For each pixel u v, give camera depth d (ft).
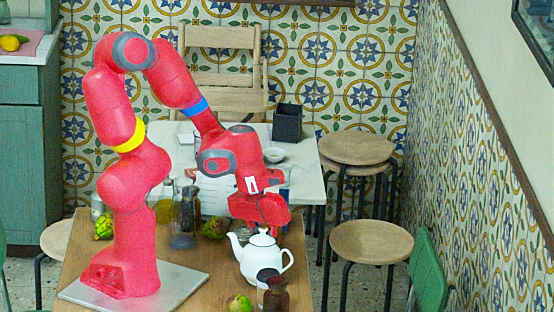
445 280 10.965
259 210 10.907
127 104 10.324
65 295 10.755
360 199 16.998
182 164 13.446
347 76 16.606
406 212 16.673
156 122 14.461
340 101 16.760
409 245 13.971
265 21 16.260
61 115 16.794
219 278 11.235
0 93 15.011
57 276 15.812
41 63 14.810
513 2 10.290
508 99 10.678
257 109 14.658
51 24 15.506
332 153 15.813
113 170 10.233
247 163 10.734
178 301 10.756
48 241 13.660
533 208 9.483
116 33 10.304
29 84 14.966
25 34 15.502
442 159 13.956
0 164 15.433
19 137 15.278
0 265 11.577
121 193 10.170
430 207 14.672
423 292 11.330
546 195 9.256
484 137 11.650
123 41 10.101
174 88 10.507
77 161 17.092
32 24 15.870
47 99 15.426
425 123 15.303
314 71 16.569
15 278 15.714
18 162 15.424
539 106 9.572
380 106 16.798
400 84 16.665
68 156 17.057
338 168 15.771
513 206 10.335
